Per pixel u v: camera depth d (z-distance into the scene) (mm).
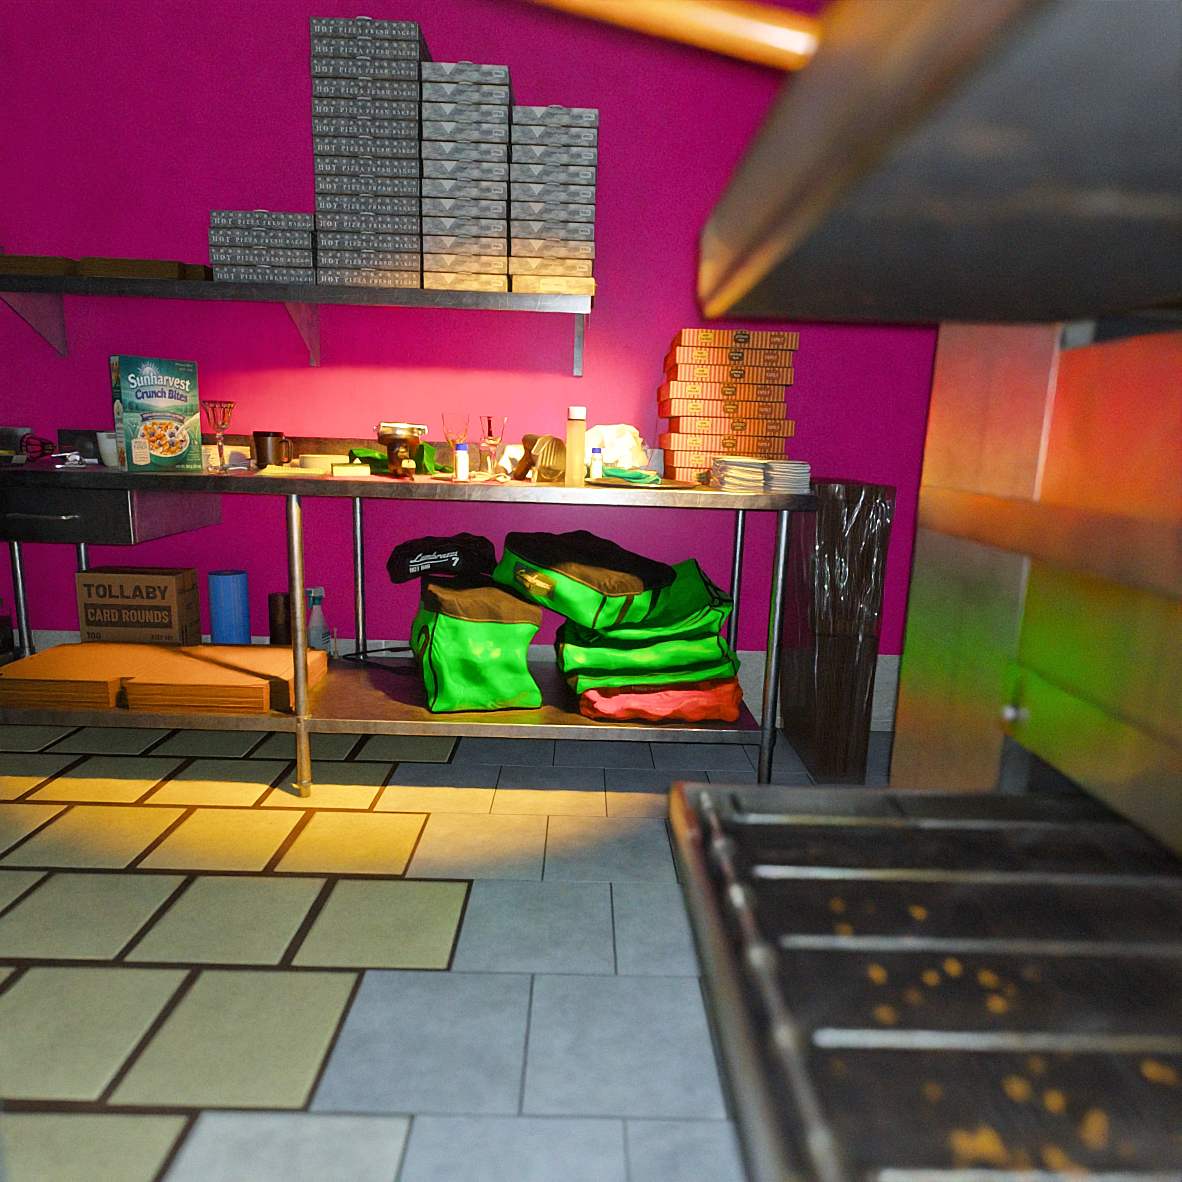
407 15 2472
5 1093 1229
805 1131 628
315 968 1539
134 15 2464
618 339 2664
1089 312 887
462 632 2197
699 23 586
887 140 406
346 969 1539
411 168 2260
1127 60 319
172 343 2650
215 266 2312
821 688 2397
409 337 2655
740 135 2548
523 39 2488
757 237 688
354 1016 1415
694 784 1104
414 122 2236
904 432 2733
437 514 2768
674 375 2416
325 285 2309
